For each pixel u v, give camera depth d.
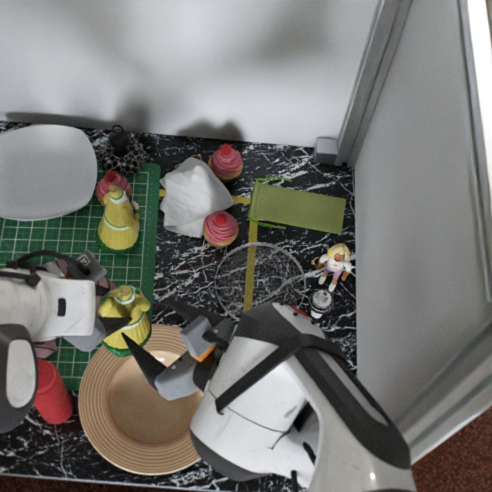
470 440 1.951
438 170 0.834
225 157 1.329
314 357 0.661
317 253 1.315
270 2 1.108
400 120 1.048
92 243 1.298
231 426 0.708
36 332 0.818
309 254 1.313
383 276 1.073
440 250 0.800
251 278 1.284
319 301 1.198
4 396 0.723
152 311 1.245
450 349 0.613
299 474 0.746
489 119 0.587
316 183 1.388
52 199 1.330
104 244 1.277
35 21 1.177
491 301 0.529
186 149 1.410
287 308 0.737
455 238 0.751
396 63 1.108
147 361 0.924
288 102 1.313
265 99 1.310
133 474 1.114
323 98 1.296
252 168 1.397
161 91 1.310
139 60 1.242
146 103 1.343
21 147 1.373
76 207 1.308
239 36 1.175
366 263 1.209
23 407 0.751
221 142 1.422
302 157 1.415
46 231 1.305
